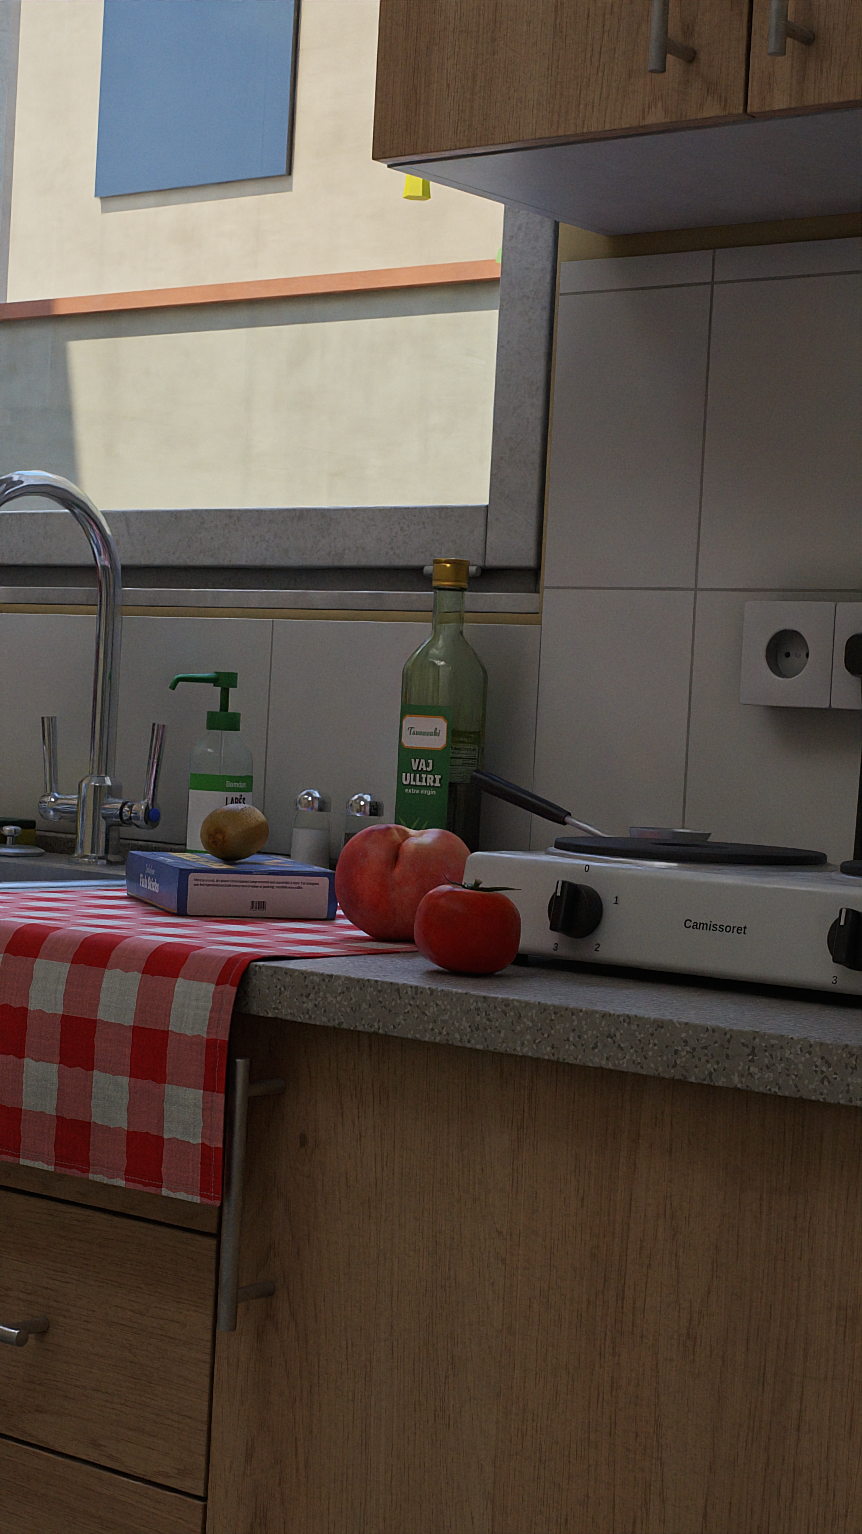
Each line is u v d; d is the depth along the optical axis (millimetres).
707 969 1549
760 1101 1395
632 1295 1445
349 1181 1577
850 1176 1360
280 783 2388
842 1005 1507
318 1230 1592
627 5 1789
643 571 2138
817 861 1663
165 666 2484
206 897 1880
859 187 1932
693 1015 1412
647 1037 1396
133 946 1642
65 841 2537
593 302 2174
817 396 2037
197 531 2528
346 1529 1574
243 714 2419
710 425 2099
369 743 2321
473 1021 1471
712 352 2099
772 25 1665
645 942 1579
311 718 2365
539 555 2273
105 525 2394
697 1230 1419
